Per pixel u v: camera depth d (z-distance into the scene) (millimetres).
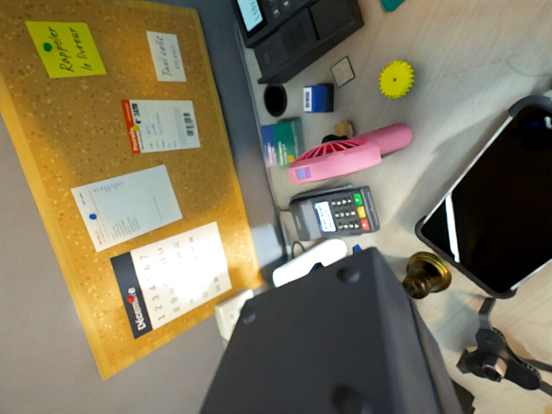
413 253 490
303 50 472
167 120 544
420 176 446
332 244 575
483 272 389
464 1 351
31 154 417
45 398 438
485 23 343
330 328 89
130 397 515
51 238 431
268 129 596
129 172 502
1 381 406
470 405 466
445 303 474
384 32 425
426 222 423
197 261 585
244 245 662
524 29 322
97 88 470
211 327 621
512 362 380
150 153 525
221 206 622
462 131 390
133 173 505
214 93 611
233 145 658
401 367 70
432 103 406
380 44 433
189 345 588
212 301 608
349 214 508
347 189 524
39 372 433
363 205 485
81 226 456
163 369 553
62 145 440
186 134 569
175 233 556
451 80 383
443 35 375
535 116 308
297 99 573
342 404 67
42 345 435
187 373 585
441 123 405
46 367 438
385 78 410
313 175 300
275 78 533
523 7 318
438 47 383
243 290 648
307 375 80
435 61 389
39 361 433
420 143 432
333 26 453
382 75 412
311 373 79
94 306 467
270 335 103
